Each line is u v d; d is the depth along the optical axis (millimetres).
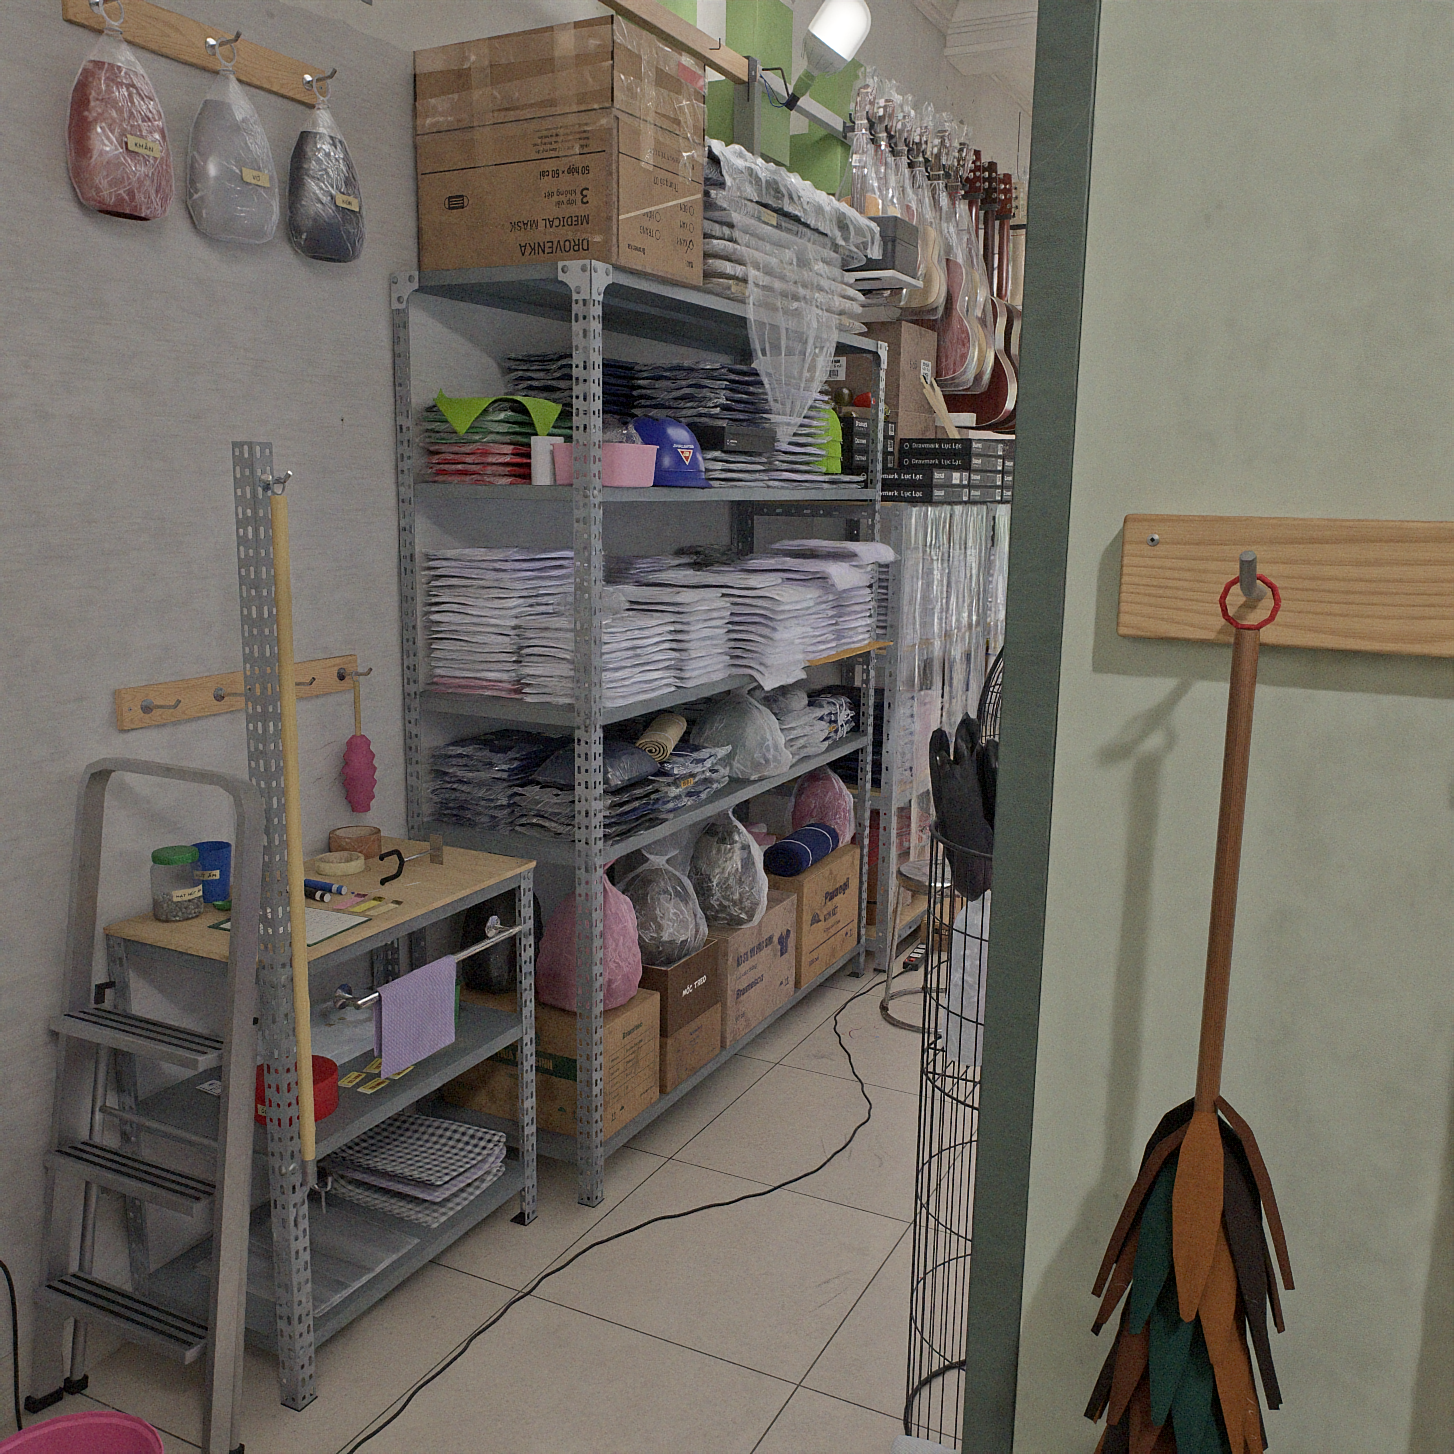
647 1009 3115
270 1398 2324
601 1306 2599
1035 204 660
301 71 2520
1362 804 639
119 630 2302
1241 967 676
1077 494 675
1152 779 681
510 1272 2705
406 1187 2691
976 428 5512
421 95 2790
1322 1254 680
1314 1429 696
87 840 2231
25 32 2050
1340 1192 671
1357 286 606
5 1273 2103
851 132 4222
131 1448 1878
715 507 4214
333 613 2758
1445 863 627
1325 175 604
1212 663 659
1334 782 643
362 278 2740
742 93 3646
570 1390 2358
